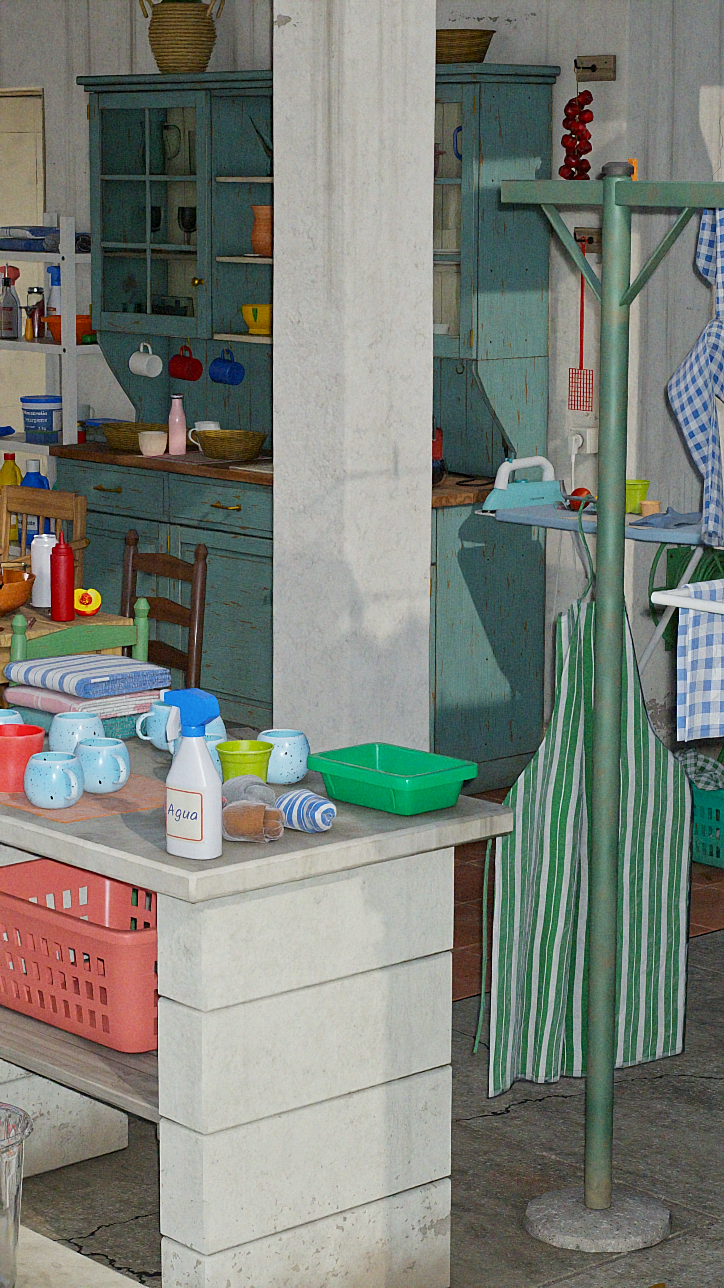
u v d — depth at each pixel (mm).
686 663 3434
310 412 5761
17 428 11076
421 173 5727
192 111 9114
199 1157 4133
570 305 7963
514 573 8052
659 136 7826
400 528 5815
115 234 9139
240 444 8641
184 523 8647
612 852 4660
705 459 4979
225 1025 4114
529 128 7861
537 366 8006
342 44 5565
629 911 4784
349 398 5677
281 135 5735
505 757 8129
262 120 8736
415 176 5717
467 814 4325
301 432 5789
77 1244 4690
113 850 4098
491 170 7784
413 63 5672
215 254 8680
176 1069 4150
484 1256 4646
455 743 7981
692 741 8257
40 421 9640
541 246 7954
